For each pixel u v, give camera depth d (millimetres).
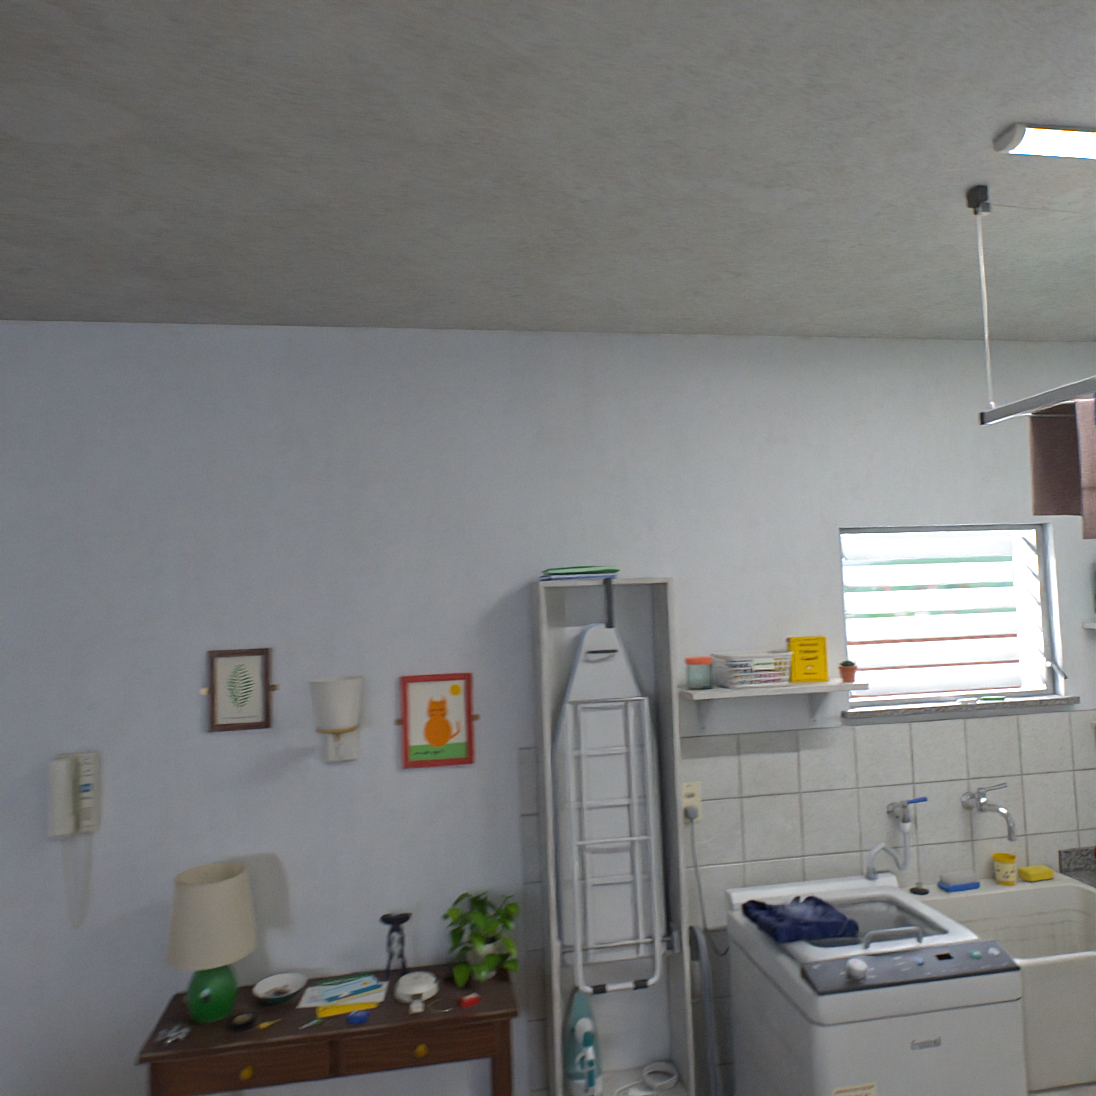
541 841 2443
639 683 2561
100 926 2274
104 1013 2261
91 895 2275
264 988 2252
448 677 2462
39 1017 2234
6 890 2240
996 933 2607
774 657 2478
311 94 1349
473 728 2481
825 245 2020
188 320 2388
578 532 2575
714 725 2609
